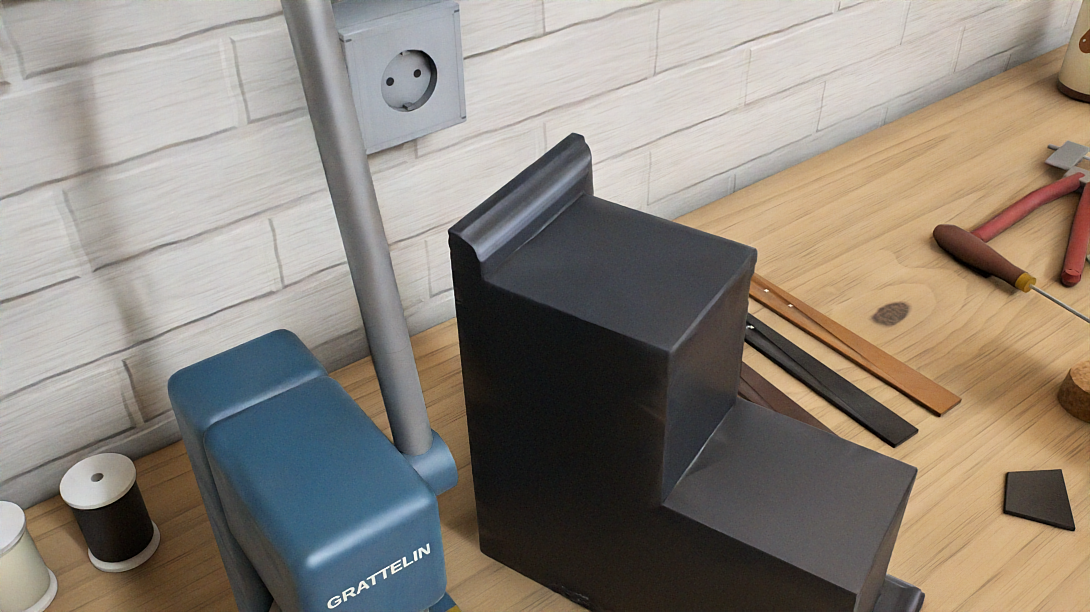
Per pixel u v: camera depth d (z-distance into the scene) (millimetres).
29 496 636
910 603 543
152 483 640
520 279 455
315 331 713
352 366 729
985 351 739
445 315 786
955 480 638
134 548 582
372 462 380
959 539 601
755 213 892
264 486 371
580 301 441
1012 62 1154
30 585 552
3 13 493
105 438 649
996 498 626
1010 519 613
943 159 967
